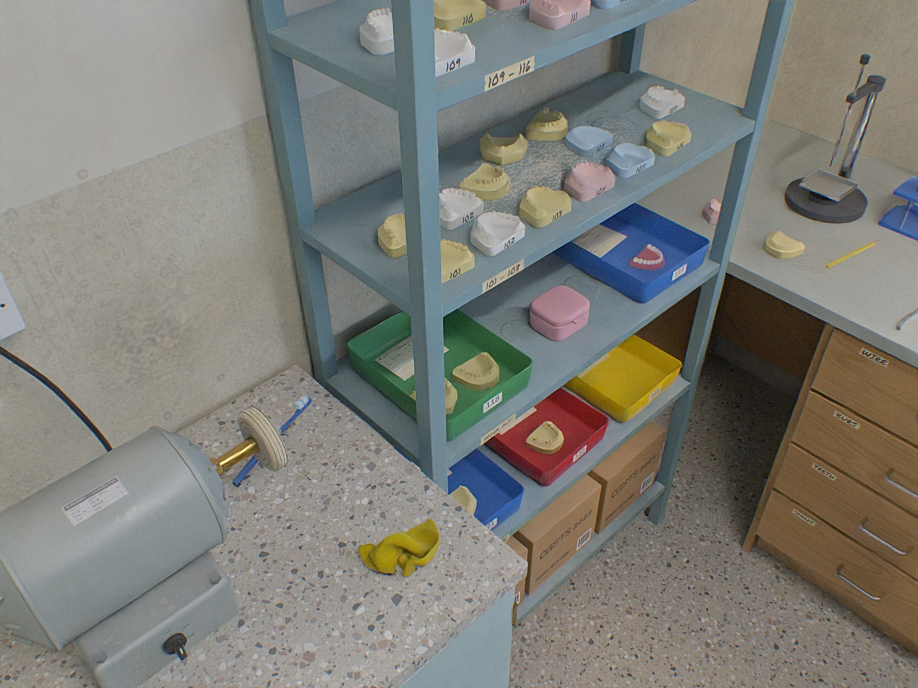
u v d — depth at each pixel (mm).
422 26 795
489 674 1169
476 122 1386
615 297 1529
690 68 1773
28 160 910
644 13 1035
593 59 1523
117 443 1189
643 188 1249
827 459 1737
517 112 1447
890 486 1650
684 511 2191
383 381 1311
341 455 1198
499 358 1388
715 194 1868
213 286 1171
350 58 927
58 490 865
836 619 1952
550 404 1764
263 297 1247
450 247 1095
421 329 1045
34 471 1114
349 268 1119
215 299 1185
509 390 1307
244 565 1061
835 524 1806
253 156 1111
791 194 1830
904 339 1491
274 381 1316
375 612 1009
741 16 1815
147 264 1079
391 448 1207
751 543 2067
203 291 1163
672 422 1920
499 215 1146
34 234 955
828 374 1635
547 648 1907
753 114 1399
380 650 972
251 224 1164
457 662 1063
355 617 1004
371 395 1346
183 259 1114
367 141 1239
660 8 1053
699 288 2298
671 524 2160
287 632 991
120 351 1116
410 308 1041
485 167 1255
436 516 1115
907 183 1725
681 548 2105
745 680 1844
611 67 1574
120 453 905
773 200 1846
